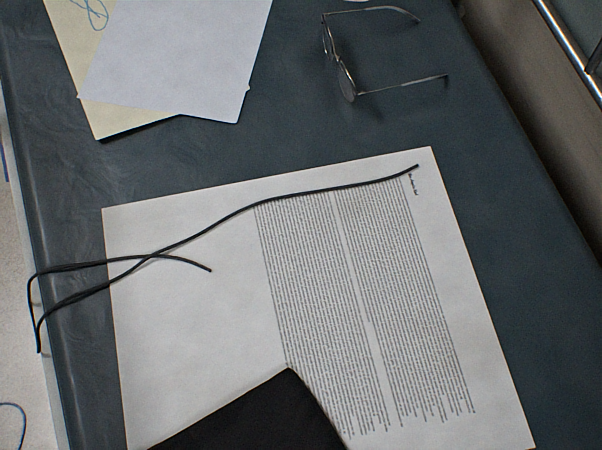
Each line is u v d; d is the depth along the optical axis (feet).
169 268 2.799
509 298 2.734
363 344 2.659
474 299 2.732
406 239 2.844
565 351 2.641
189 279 2.778
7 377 5.082
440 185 2.950
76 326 2.701
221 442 2.481
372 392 2.581
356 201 2.921
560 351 2.642
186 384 2.600
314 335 2.676
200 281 2.774
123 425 2.539
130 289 2.763
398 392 2.580
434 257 2.809
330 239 2.847
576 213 3.927
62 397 2.616
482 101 3.132
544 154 4.077
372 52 3.255
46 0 3.407
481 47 4.443
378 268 2.791
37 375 5.086
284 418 2.508
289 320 2.702
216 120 3.101
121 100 3.146
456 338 2.666
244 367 2.625
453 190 2.940
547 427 2.523
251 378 2.607
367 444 2.502
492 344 2.654
